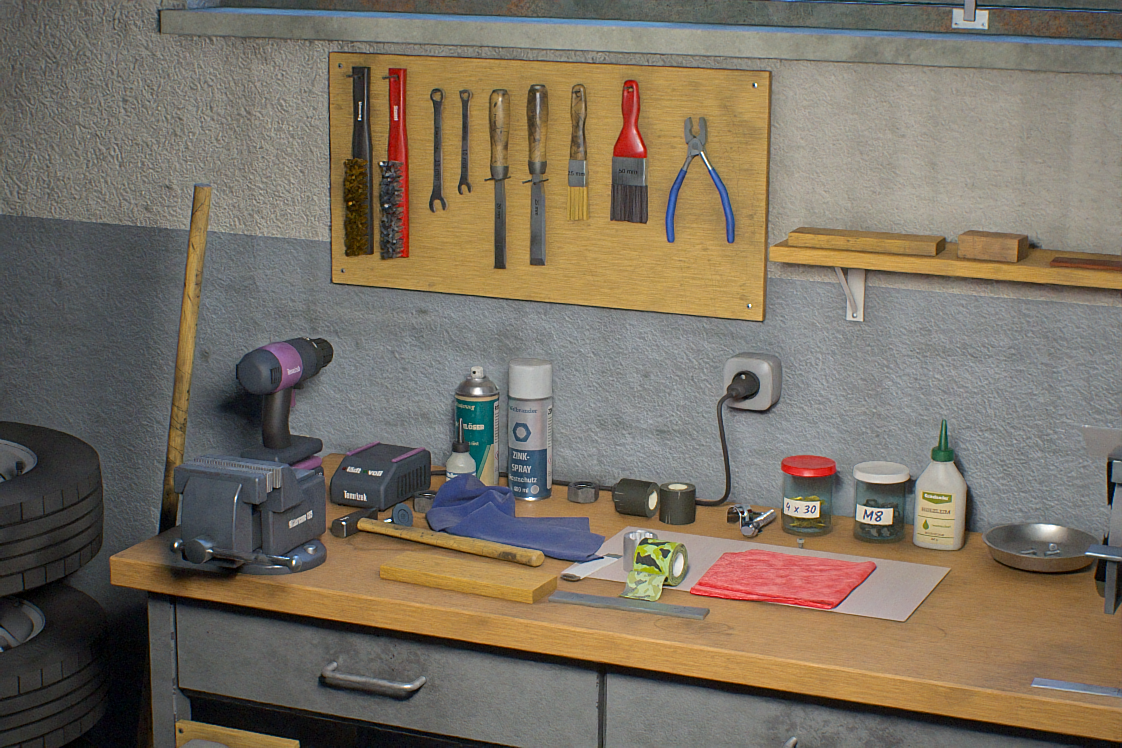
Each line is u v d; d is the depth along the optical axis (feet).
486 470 10.631
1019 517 10.075
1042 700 8.093
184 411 9.970
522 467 10.544
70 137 11.731
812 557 9.635
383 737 11.707
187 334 9.858
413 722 9.365
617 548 9.820
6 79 11.820
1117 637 8.733
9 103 11.844
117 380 11.916
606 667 8.949
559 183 10.581
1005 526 9.842
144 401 11.872
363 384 11.320
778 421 10.452
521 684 9.117
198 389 11.717
